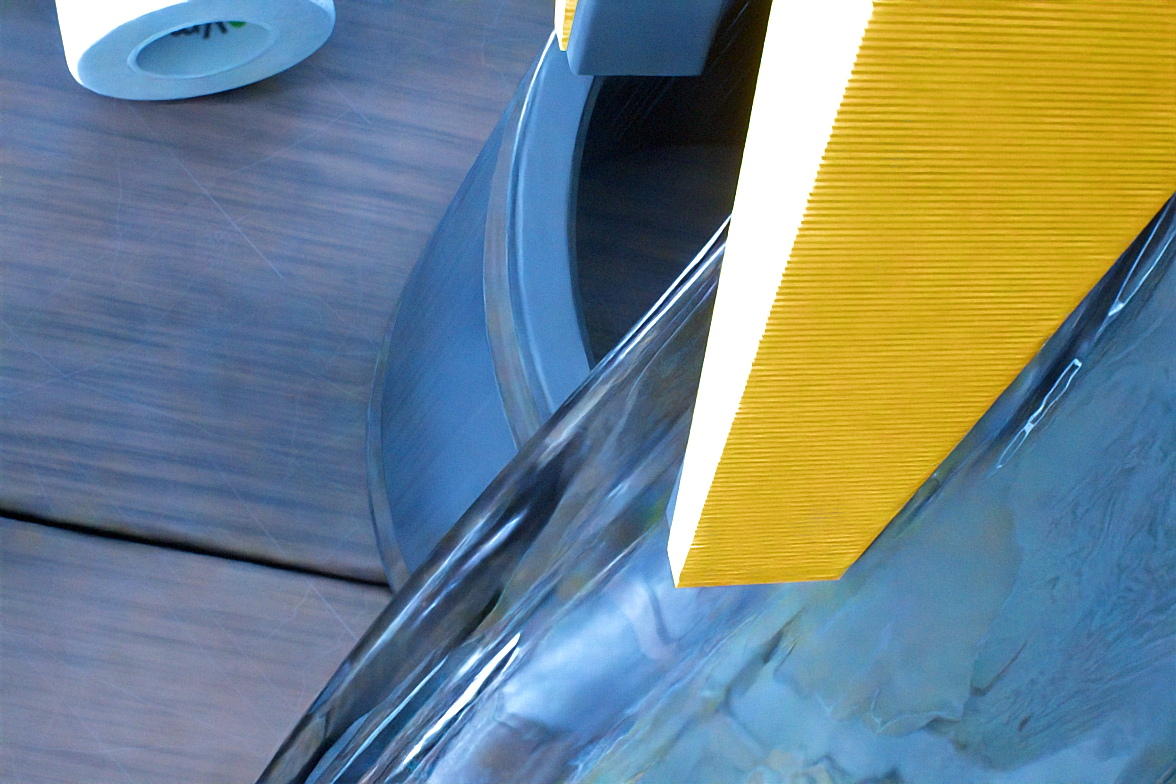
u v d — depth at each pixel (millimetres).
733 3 350
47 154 390
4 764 365
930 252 77
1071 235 77
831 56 69
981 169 73
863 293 79
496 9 416
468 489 322
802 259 76
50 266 386
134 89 388
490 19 416
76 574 375
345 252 399
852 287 78
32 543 374
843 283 78
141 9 357
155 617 376
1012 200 74
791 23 73
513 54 415
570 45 116
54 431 379
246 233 395
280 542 384
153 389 385
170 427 384
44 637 371
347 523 388
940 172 72
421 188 405
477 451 313
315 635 382
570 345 282
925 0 64
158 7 357
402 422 356
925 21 65
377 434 378
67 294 385
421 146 407
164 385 386
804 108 72
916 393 86
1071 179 74
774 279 78
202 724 374
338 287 397
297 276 396
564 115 289
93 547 377
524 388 286
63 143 391
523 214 285
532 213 285
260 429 388
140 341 386
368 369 395
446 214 355
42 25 395
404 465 356
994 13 65
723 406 87
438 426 331
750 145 80
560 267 284
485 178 311
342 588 385
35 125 391
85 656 372
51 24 396
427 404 337
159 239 391
